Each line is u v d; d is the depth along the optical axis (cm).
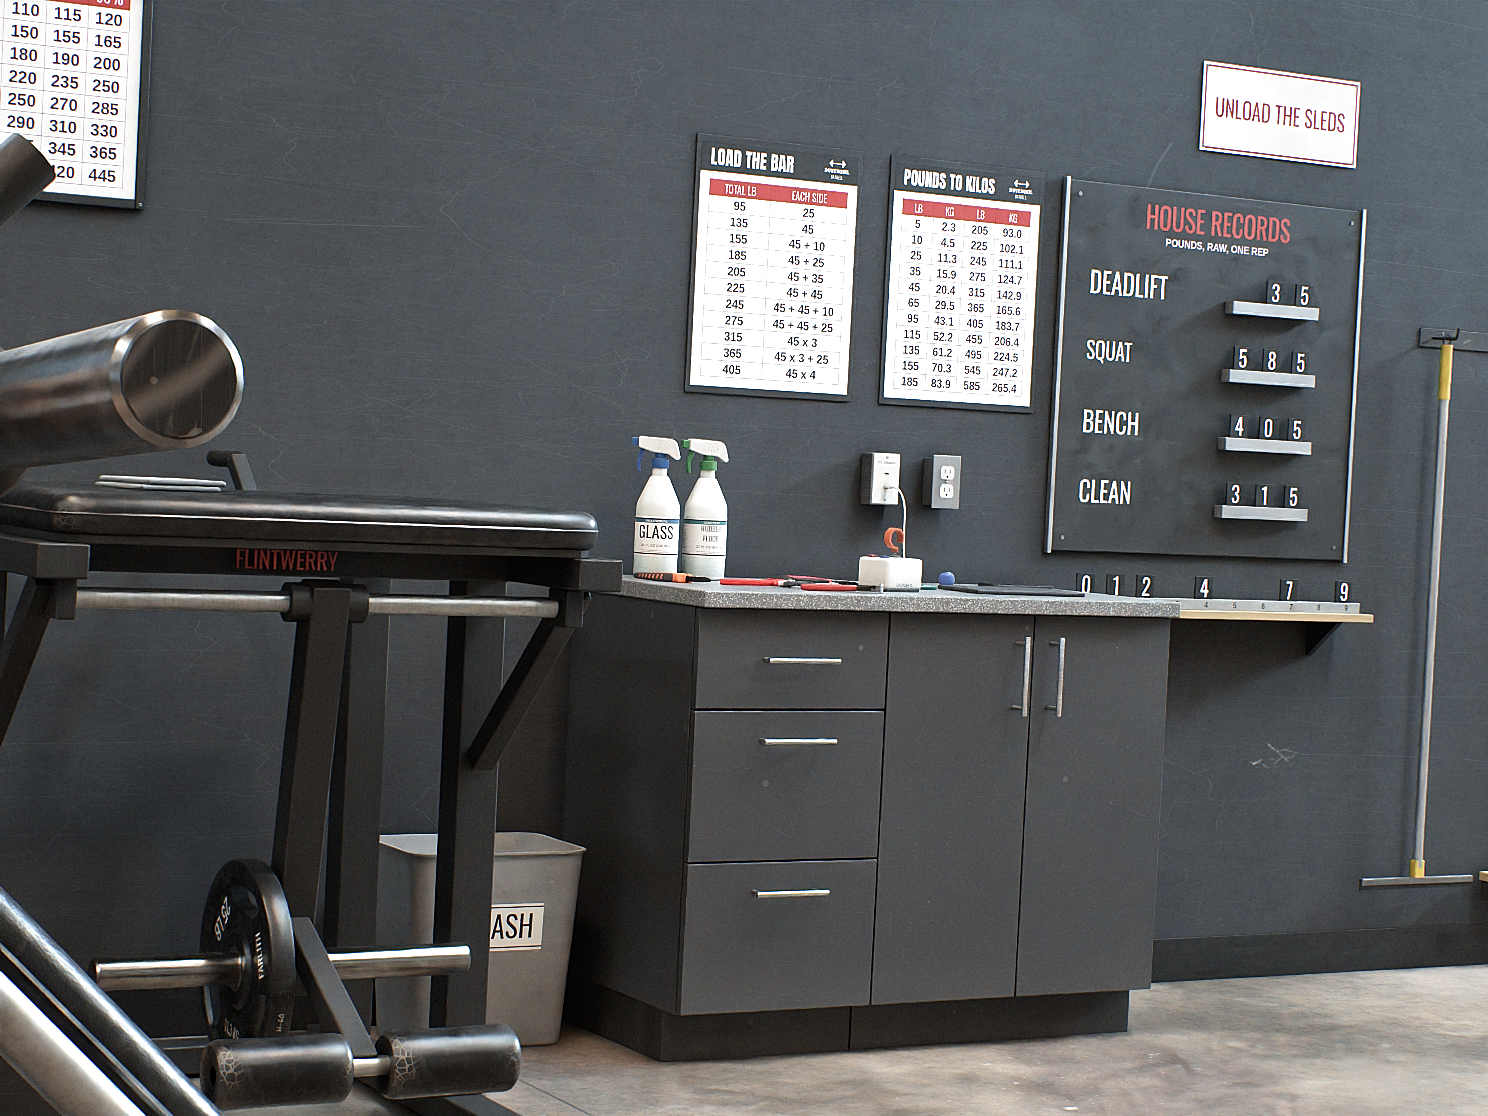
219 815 554.0
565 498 586.4
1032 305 639.3
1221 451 666.1
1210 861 672.1
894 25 618.8
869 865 563.1
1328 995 660.1
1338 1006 646.6
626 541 593.7
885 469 617.5
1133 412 653.3
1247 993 657.5
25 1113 158.1
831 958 559.9
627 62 588.2
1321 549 682.1
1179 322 658.3
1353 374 683.9
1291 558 677.9
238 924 441.1
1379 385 689.8
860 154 615.8
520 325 579.6
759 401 607.3
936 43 624.2
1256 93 666.9
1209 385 663.4
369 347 564.1
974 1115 518.4
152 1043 169.9
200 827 552.3
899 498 625.4
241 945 438.1
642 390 593.7
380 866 558.8
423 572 459.8
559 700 588.0
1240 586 672.3
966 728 572.5
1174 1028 610.8
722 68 599.0
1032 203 637.9
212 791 553.1
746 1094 526.3
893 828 565.3
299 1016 563.6
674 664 549.8
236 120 548.7
